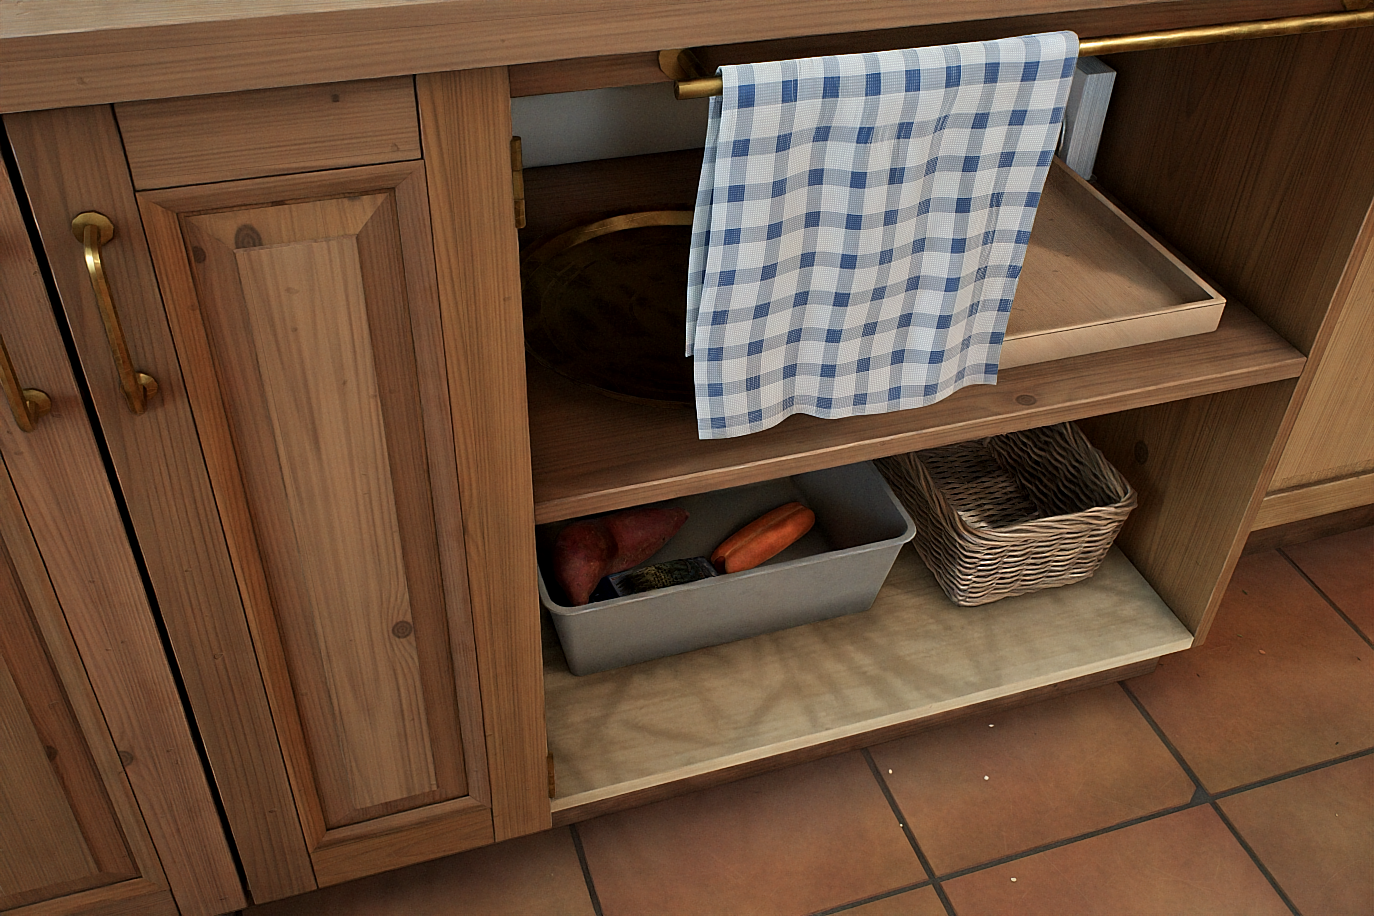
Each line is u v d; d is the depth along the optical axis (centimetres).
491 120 77.1
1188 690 153.0
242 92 71.4
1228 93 123.3
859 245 85.7
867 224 84.8
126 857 107.0
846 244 85.5
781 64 77.5
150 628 92.3
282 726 102.6
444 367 86.8
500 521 96.9
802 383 92.5
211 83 68.2
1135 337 119.2
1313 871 134.6
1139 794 141.3
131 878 108.9
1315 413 148.8
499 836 120.8
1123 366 117.4
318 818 111.3
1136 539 150.6
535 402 109.9
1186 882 133.0
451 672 106.2
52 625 89.5
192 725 101.1
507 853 132.6
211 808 105.8
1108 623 144.5
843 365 92.0
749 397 91.0
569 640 129.6
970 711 147.1
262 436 85.8
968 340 95.9
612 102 141.2
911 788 140.7
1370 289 138.4
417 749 109.5
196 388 81.7
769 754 130.6
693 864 132.4
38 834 101.2
